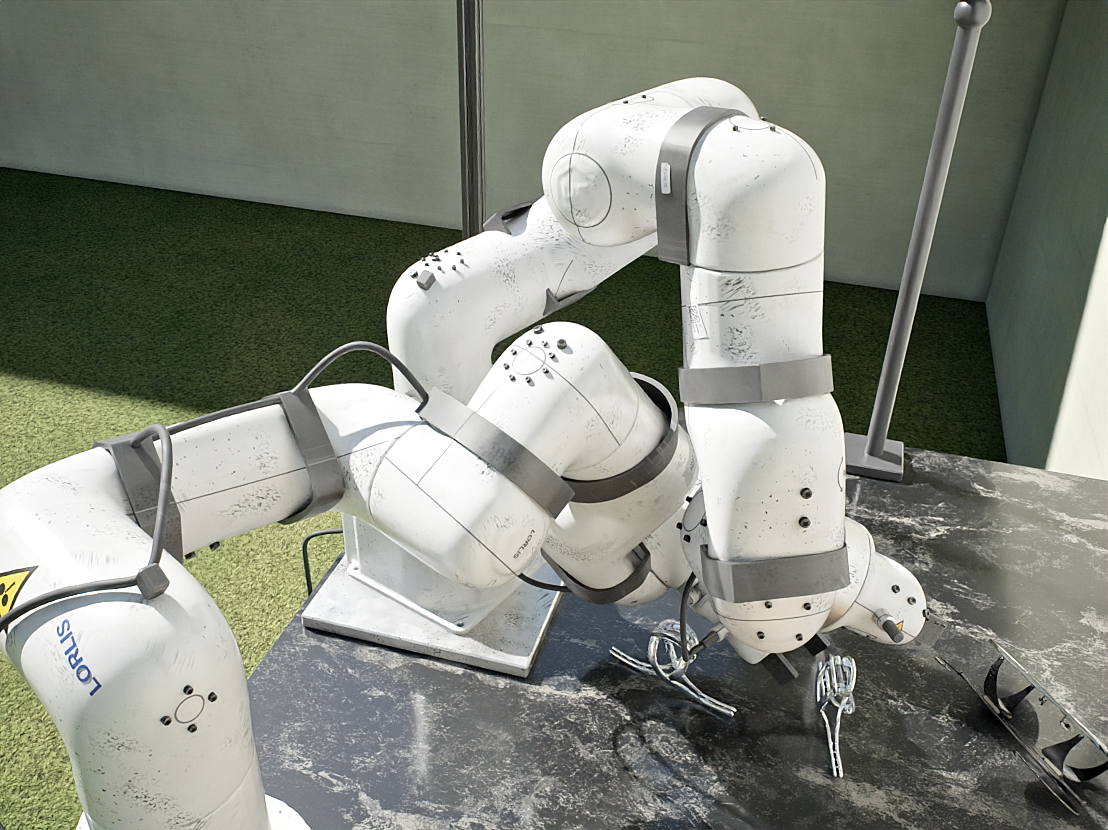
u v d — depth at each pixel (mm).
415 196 3876
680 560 749
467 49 977
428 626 815
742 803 697
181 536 531
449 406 581
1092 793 711
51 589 435
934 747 742
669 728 751
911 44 3129
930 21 3082
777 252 530
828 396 554
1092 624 856
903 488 1015
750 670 802
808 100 3297
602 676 792
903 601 647
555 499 574
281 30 3689
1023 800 705
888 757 733
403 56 3609
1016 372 2734
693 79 643
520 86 3543
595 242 594
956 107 853
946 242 3401
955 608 868
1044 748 712
